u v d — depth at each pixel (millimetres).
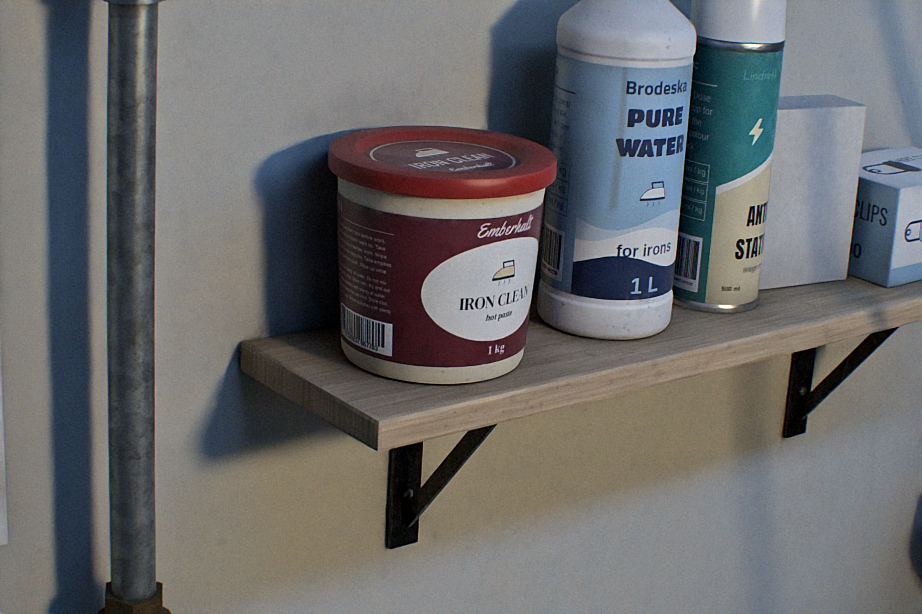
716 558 1470
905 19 1426
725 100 1177
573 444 1326
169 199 1057
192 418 1111
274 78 1078
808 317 1225
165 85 1033
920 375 1576
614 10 1101
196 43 1038
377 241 1035
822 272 1300
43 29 975
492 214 1027
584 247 1137
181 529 1130
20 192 995
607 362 1116
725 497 1454
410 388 1053
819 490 1531
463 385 1063
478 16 1159
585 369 1101
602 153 1115
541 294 1176
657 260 1146
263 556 1177
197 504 1132
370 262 1043
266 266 1113
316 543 1202
